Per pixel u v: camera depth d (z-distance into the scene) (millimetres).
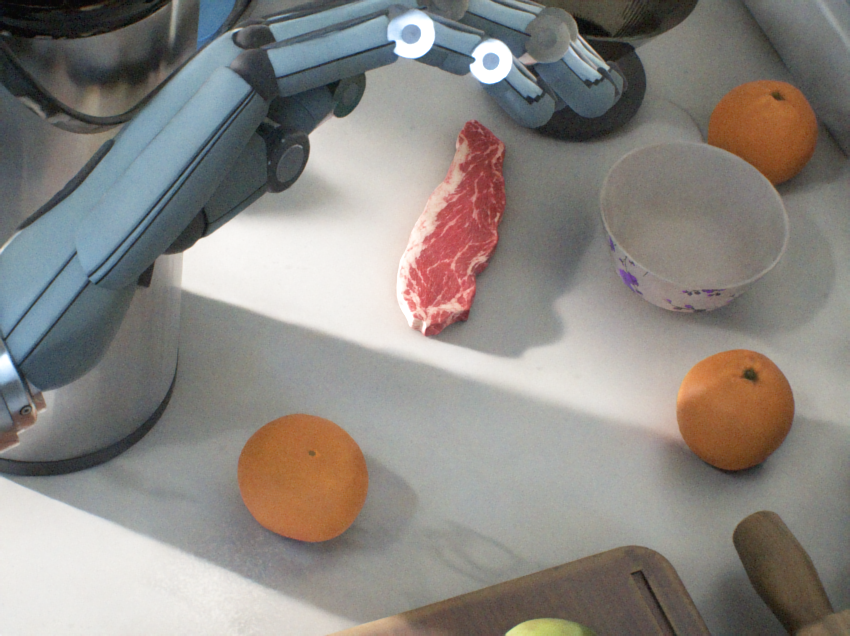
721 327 1196
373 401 1136
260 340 1150
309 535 1053
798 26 1298
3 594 1041
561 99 782
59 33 867
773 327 1201
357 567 1076
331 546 1082
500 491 1114
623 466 1133
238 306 1161
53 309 687
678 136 1276
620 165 1190
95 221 690
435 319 1161
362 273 1185
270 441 1049
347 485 1046
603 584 1065
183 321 1151
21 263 694
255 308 1162
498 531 1099
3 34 868
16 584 1045
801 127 1233
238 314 1158
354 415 1130
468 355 1162
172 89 710
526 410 1146
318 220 1203
